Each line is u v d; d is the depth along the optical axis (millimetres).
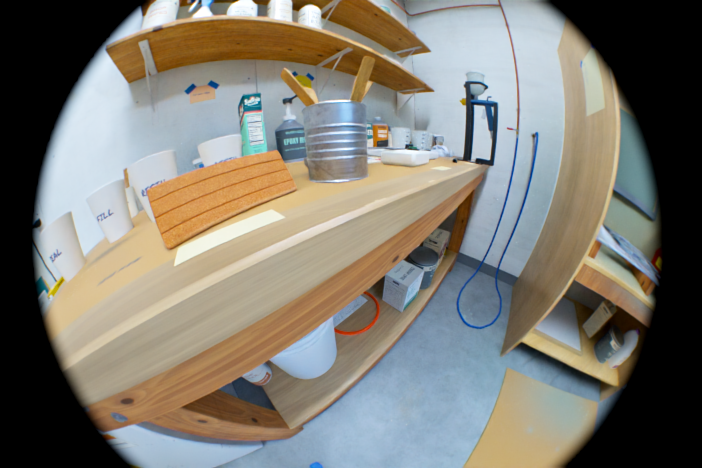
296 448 369
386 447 373
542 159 584
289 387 499
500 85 554
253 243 76
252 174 123
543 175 619
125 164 214
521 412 291
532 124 535
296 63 460
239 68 342
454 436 345
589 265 219
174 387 63
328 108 135
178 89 243
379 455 343
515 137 670
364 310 830
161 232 69
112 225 99
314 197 132
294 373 476
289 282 84
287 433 359
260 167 130
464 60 611
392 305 833
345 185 161
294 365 416
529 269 785
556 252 465
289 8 203
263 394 583
